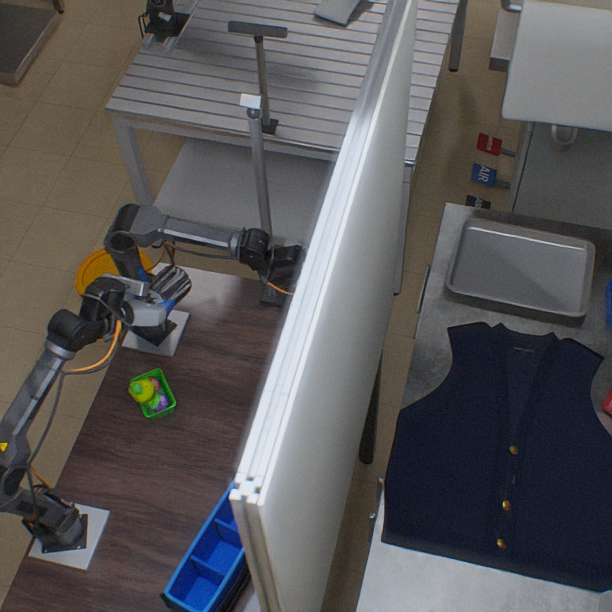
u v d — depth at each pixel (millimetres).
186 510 1891
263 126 2764
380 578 1794
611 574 1782
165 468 1950
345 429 1583
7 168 3738
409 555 1821
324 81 2906
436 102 3935
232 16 3123
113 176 3698
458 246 2278
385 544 1836
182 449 1977
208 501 1902
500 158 3719
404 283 3333
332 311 1124
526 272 2252
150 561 1826
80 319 1504
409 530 1841
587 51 1966
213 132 2807
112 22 4326
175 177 3365
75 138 3840
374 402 2529
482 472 1919
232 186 3332
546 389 2040
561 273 2248
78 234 3510
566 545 1818
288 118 2801
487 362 2086
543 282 2232
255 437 922
